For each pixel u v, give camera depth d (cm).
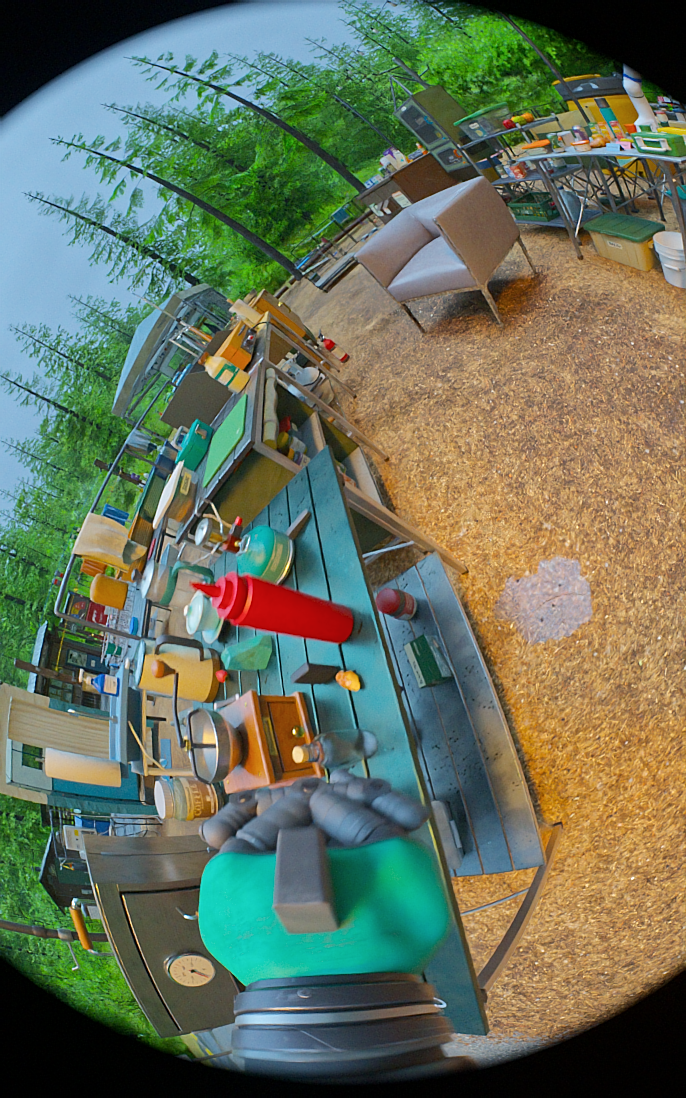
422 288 132.6
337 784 11.9
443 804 52.2
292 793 11.2
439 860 18.5
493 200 83.4
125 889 11.9
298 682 35.3
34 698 169.6
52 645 609.8
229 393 109.3
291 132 354.7
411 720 71.4
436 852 19.1
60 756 49.9
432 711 68.8
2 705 134.0
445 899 5.1
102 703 762.6
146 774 71.9
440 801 53.0
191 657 55.7
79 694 606.2
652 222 43.1
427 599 82.9
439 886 5.6
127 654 119.9
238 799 10.5
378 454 151.2
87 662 663.7
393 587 92.5
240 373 95.2
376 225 480.0
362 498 65.2
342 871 6.0
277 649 47.7
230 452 72.4
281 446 106.8
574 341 96.6
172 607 338.7
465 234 89.2
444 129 74.3
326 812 10.0
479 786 52.0
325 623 35.0
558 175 62.1
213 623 61.2
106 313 2050.2
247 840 7.8
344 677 34.5
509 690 78.8
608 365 82.7
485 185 77.1
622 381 77.5
